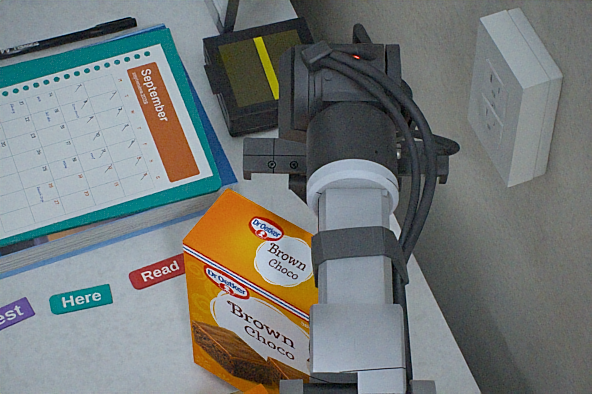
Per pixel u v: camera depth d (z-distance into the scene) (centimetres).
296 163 129.5
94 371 149.3
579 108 126.2
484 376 168.0
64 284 154.4
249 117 161.6
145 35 163.7
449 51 148.8
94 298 153.3
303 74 114.9
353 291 105.5
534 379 154.3
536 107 128.7
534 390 155.2
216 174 156.5
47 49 170.3
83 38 170.3
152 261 155.8
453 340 150.7
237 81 163.5
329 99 113.9
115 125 158.7
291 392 102.1
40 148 157.4
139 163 156.8
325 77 114.0
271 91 162.7
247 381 145.3
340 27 177.8
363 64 113.4
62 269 155.4
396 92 113.4
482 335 164.6
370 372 101.8
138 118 159.2
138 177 156.1
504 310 156.2
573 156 130.0
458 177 156.8
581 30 121.7
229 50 165.7
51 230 153.3
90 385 148.5
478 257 158.5
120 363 149.7
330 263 106.8
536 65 127.4
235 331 140.1
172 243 156.9
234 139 163.6
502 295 155.4
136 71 161.7
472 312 165.3
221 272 134.4
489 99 133.5
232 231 134.9
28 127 158.4
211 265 134.6
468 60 145.0
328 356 102.5
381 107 114.3
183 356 150.0
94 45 163.0
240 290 134.6
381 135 112.1
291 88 117.7
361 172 109.6
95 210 154.4
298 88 114.9
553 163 134.2
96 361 149.8
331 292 105.5
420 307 152.7
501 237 150.8
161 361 149.8
